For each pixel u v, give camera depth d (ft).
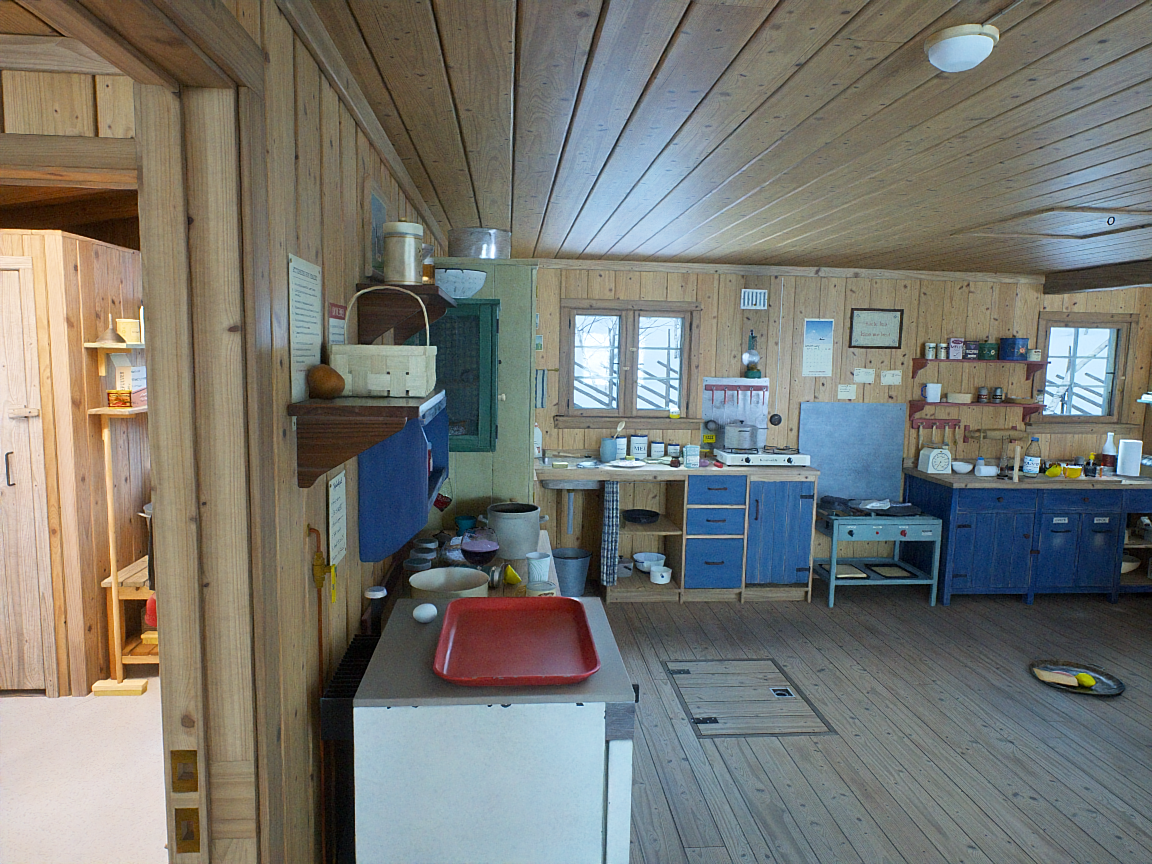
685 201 9.768
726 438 16.257
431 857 4.395
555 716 4.359
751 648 13.500
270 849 3.716
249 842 3.657
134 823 8.262
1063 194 8.860
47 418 10.656
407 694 4.309
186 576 3.480
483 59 5.065
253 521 3.513
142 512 12.791
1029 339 17.590
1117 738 10.561
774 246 13.823
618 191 9.229
